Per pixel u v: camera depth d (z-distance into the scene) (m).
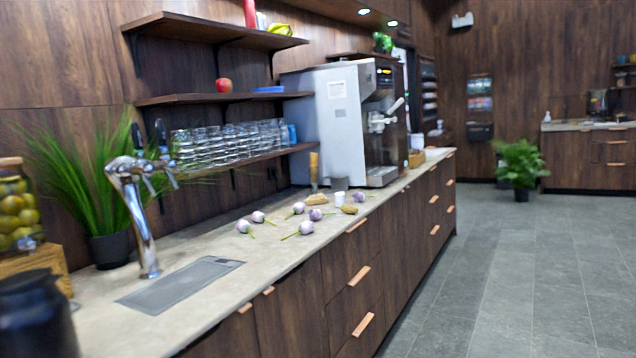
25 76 1.221
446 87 5.785
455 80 5.695
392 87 2.257
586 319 2.221
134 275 1.263
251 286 1.099
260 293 1.130
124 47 1.505
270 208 1.985
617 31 4.600
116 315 1.004
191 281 1.174
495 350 2.028
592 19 4.699
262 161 2.258
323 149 2.296
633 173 4.325
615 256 2.977
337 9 2.714
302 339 1.333
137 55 1.553
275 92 1.907
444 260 3.212
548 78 5.062
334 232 1.504
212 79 1.908
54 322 0.710
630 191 4.416
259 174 2.235
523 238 3.510
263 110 2.260
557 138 4.643
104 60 1.437
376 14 2.983
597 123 4.410
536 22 5.006
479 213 4.373
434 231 2.889
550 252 3.158
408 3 3.522
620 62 4.537
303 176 2.419
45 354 0.699
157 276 1.235
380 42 3.394
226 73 1.992
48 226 1.279
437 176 3.030
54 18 1.291
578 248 3.182
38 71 1.251
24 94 1.218
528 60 5.141
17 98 1.203
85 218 1.309
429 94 5.409
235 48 2.048
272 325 1.182
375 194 2.063
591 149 4.484
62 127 1.313
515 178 4.615
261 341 1.136
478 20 5.364
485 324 2.264
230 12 2.012
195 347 0.918
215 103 1.928
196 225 1.798
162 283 1.213
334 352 1.542
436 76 5.691
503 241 3.488
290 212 1.867
